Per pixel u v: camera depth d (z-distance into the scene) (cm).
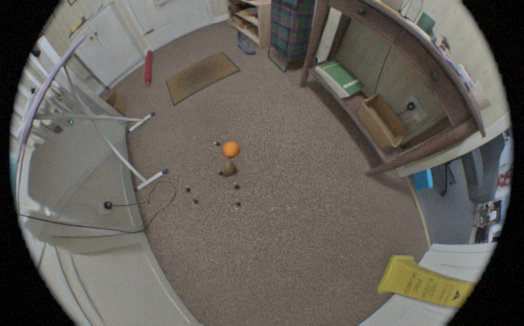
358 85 72.4
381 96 65.5
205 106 98.9
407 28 19.2
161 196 78.3
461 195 63.9
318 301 55.9
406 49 26.2
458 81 11.7
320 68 76.4
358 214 73.4
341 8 37.3
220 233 72.2
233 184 81.1
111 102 99.2
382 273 57.3
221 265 65.9
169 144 89.7
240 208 76.8
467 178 35.0
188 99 101.8
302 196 78.4
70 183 28.7
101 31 53.8
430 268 37.0
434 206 67.8
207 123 94.1
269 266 65.8
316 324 48.3
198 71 111.5
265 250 69.1
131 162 85.8
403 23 19.2
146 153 87.9
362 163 83.7
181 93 103.5
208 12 131.2
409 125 59.9
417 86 44.0
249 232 72.5
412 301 26.8
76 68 62.6
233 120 94.4
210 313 53.1
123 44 88.0
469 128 13.0
